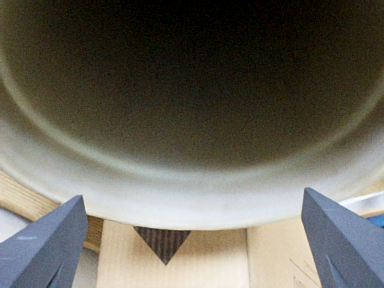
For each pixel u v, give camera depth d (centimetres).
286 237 54.6
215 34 40.2
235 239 43.5
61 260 10.6
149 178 35.5
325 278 10.9
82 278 77.3
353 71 29.7
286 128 34.6
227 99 37.9
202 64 39.3
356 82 29.4
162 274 45.5
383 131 27.3
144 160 35.5
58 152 31.5
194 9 41.2
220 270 42.7
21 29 26.7
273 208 33.3
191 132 37.2
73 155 32.5
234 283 41.4
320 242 11.1
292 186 33.2
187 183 35.9
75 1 32.8
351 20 29.0
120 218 33.3
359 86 29.2
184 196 35.4
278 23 37.0
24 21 26.8
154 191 35.1
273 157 34.7
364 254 8.9
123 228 51.0
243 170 35.5
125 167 34.9
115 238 50.8
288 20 36.2
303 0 34.6
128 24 38.0
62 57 31.9
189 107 38.0
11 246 9.6
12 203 63.9
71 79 32.8
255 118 36.4
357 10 27.8
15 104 28.1
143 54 38.2
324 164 31.8
